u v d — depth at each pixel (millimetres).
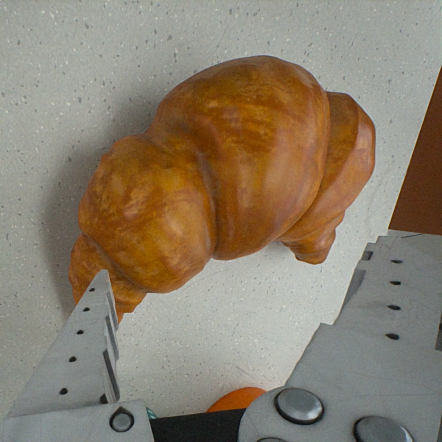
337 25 149
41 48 118
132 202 107
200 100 106
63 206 141
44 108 125
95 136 134
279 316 208
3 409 170
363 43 156
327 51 152
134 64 129
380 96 170
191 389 209
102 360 84
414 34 163
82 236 131
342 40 153
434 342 68
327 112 112
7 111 122
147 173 106
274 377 230
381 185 193
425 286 81
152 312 176
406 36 162
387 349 58
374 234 207
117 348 108
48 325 160
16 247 141
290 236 140
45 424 65
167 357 192
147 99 135
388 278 85
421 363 55
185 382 205
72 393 77
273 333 213
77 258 132
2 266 142
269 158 104
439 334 1682
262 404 55
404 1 155
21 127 125
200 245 116
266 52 144
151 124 126
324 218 133
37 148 129
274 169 106
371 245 96
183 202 107
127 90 132
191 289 179
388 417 50
